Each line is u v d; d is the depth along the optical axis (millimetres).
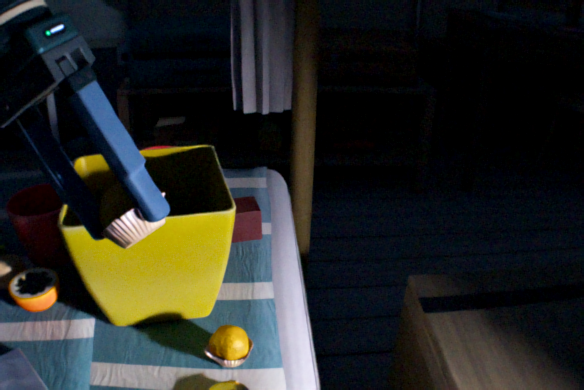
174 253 532
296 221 1131
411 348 856
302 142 1044
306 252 1178
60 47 277
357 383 1215
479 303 808
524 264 1678
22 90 285
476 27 1981
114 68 2334
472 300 815
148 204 315
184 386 512
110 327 588
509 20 1854
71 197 338
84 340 560
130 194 314
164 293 566
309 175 1085
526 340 724
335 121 2198
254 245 763
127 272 531
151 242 516
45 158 327
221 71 1865
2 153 2456
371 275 1628
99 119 292
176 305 585
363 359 1292
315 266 1669
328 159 2073
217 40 1809
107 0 2177
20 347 537
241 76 985
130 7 2206
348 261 1697
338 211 1999
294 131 1041
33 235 640
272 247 764
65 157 341
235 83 992
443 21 2336
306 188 1095
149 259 528
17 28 265
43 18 280
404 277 1619
